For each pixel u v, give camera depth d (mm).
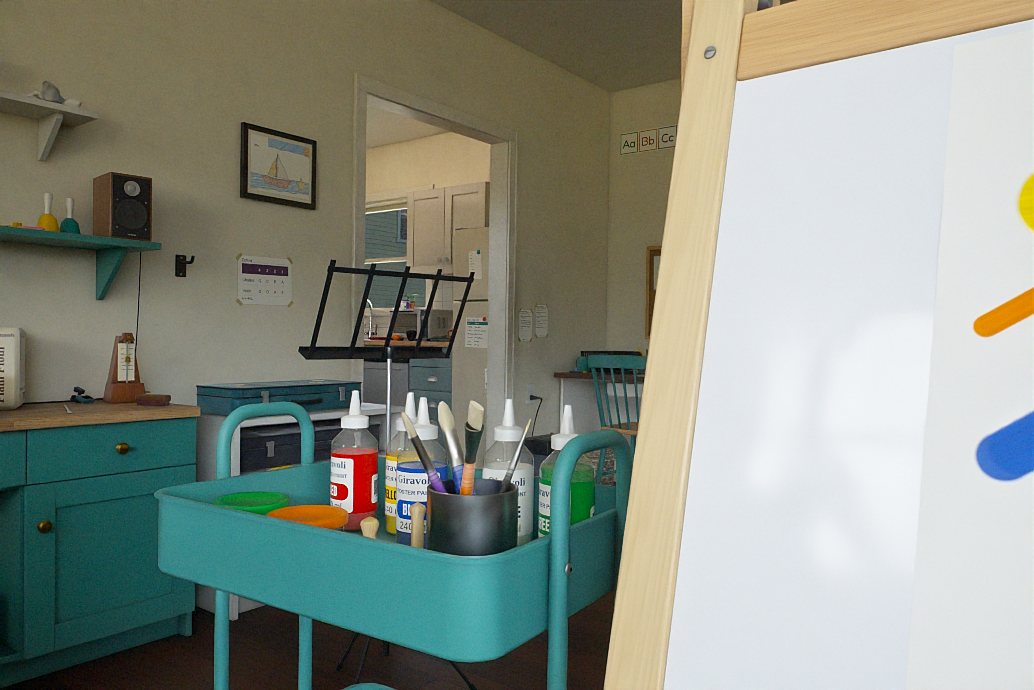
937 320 378
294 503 927
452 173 6274
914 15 415
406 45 3713
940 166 393
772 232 443
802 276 426
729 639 409
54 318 2498
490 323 4429
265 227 3114
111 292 2639
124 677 2135
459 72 4017
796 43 456
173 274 2812
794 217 437
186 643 2375
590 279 5071
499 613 568
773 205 446
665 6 3860
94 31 2578
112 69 2627
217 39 2931
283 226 3182
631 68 4751
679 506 439
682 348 459
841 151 428
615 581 721
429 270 5992
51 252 2487
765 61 467
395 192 6647
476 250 5183
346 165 3437
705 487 435
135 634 2344
